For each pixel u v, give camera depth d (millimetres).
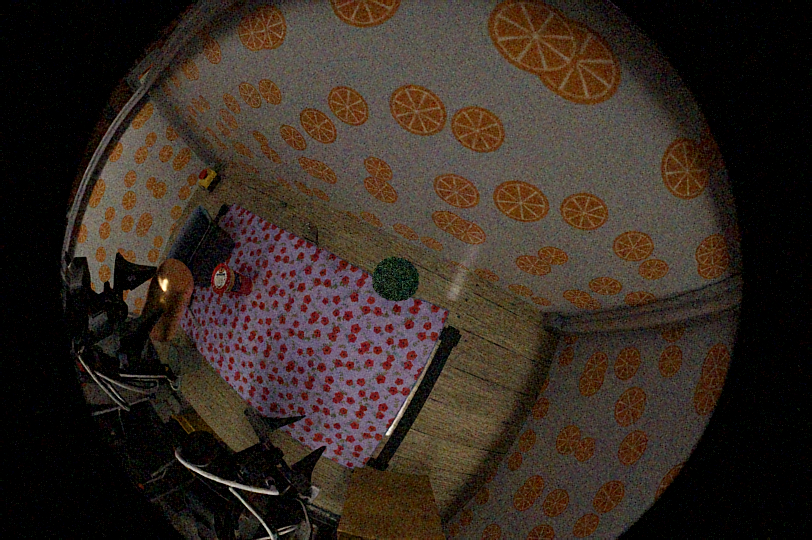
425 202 314
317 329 439
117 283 84
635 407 131
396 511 219
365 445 373
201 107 227
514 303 464
